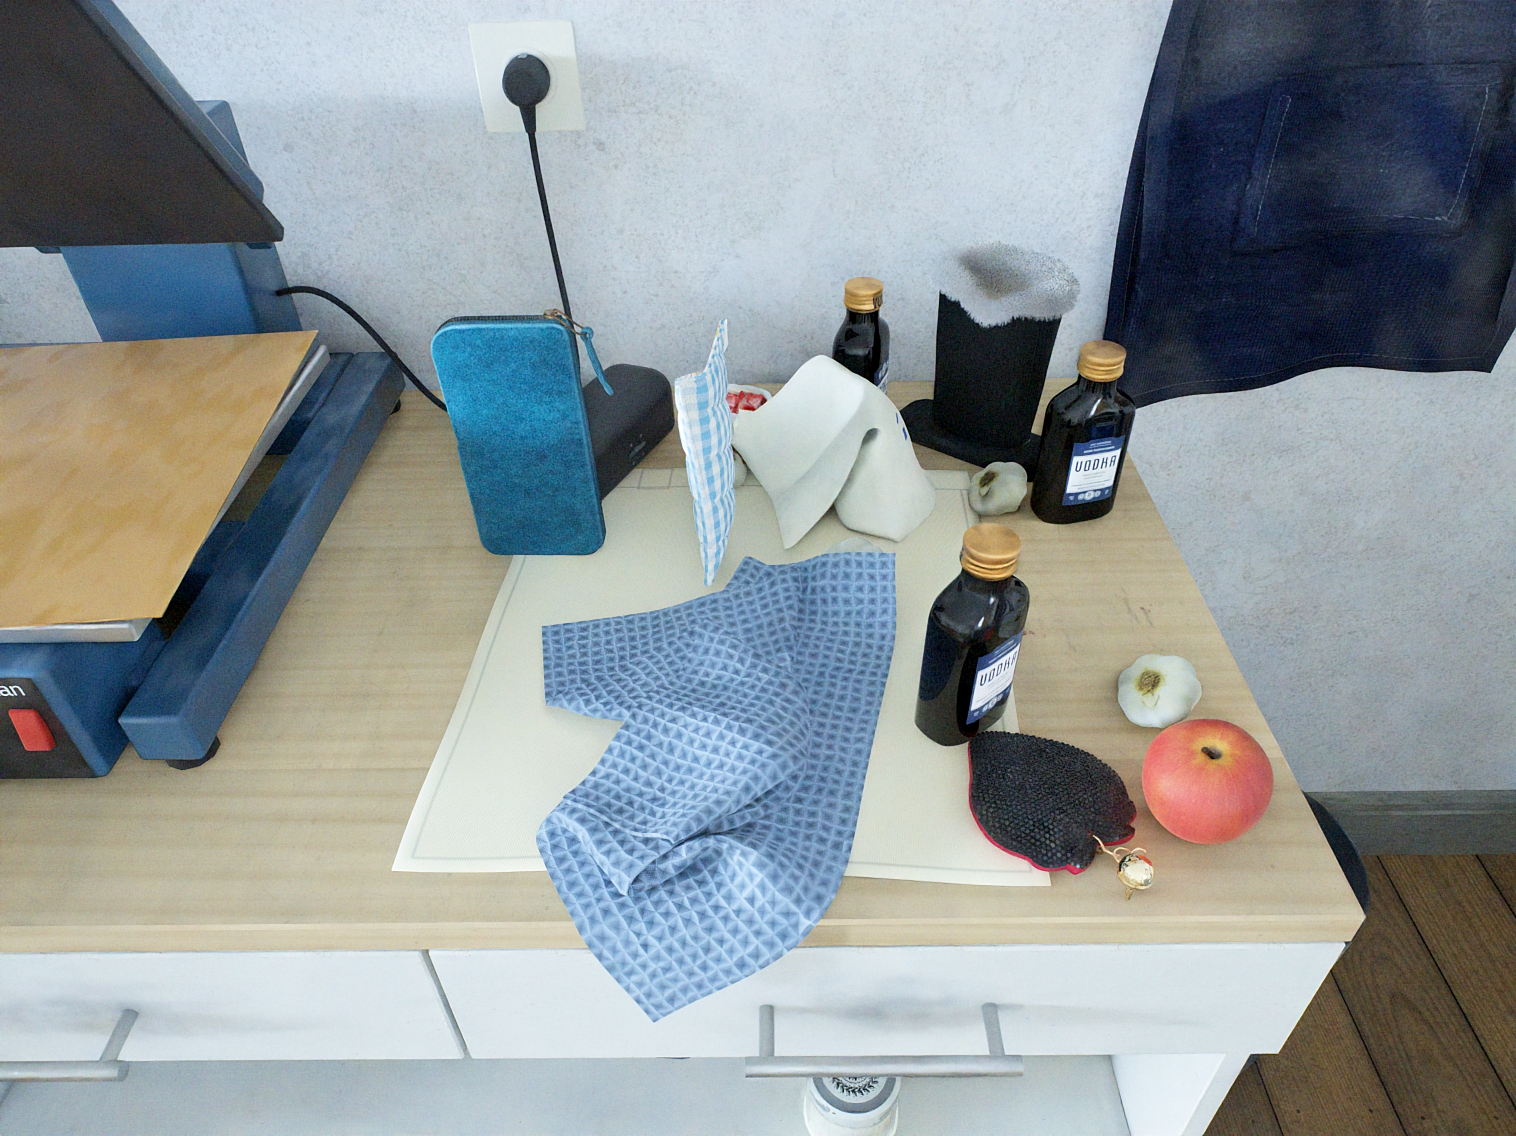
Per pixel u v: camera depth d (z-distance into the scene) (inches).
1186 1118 28.87
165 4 31.81
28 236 28.74
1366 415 40.79
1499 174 34.00
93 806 24.03
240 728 25.84
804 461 32.36
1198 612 28.34
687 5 31.76
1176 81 31.96
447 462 35.15
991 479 31.27
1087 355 28.49
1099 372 28.52
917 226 36.09
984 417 33.75
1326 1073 48.70
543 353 26.68
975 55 32.61
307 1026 24.09
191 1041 24.58
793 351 39.15
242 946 21.92
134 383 29.48
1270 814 23.07
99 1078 22.49
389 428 36.99
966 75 32.98
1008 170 34.86
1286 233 35.21
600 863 21.81
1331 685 50.36
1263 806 21.09
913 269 37.08
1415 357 38.04
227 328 33.76
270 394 28.78
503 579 30.18
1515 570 45.74
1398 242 35.72
